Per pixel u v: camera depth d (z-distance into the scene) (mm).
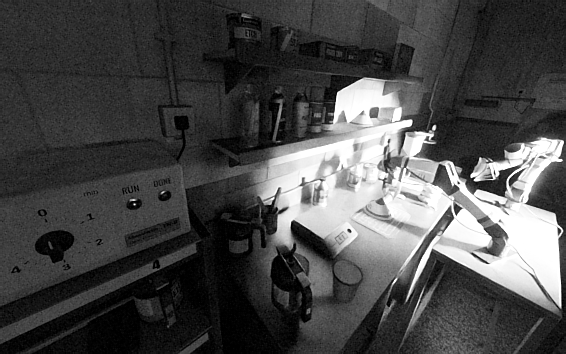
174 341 495
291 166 1091
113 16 495
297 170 1140
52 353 462
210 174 791
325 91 950
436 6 1691
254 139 681
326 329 583
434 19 1742
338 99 1187
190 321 538
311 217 971
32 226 281
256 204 979
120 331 500
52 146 493
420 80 1352
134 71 551
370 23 1172
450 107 3095
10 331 288
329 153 1294
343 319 610
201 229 457
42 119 469
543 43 2818
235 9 673
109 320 521
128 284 377
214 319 529
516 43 3002
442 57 2170
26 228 278
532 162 1069
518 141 3054
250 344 722
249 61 526
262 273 742
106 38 498
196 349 546
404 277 1421
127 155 417
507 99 2825
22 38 419
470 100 2964
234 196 900
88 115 518
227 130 783
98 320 520
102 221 333
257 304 638
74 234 314
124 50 526
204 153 750
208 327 527
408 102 1917
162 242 415
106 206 331
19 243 278
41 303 294
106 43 501
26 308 287
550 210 3049
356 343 711
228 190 870
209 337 566
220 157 798
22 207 270
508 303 1642
